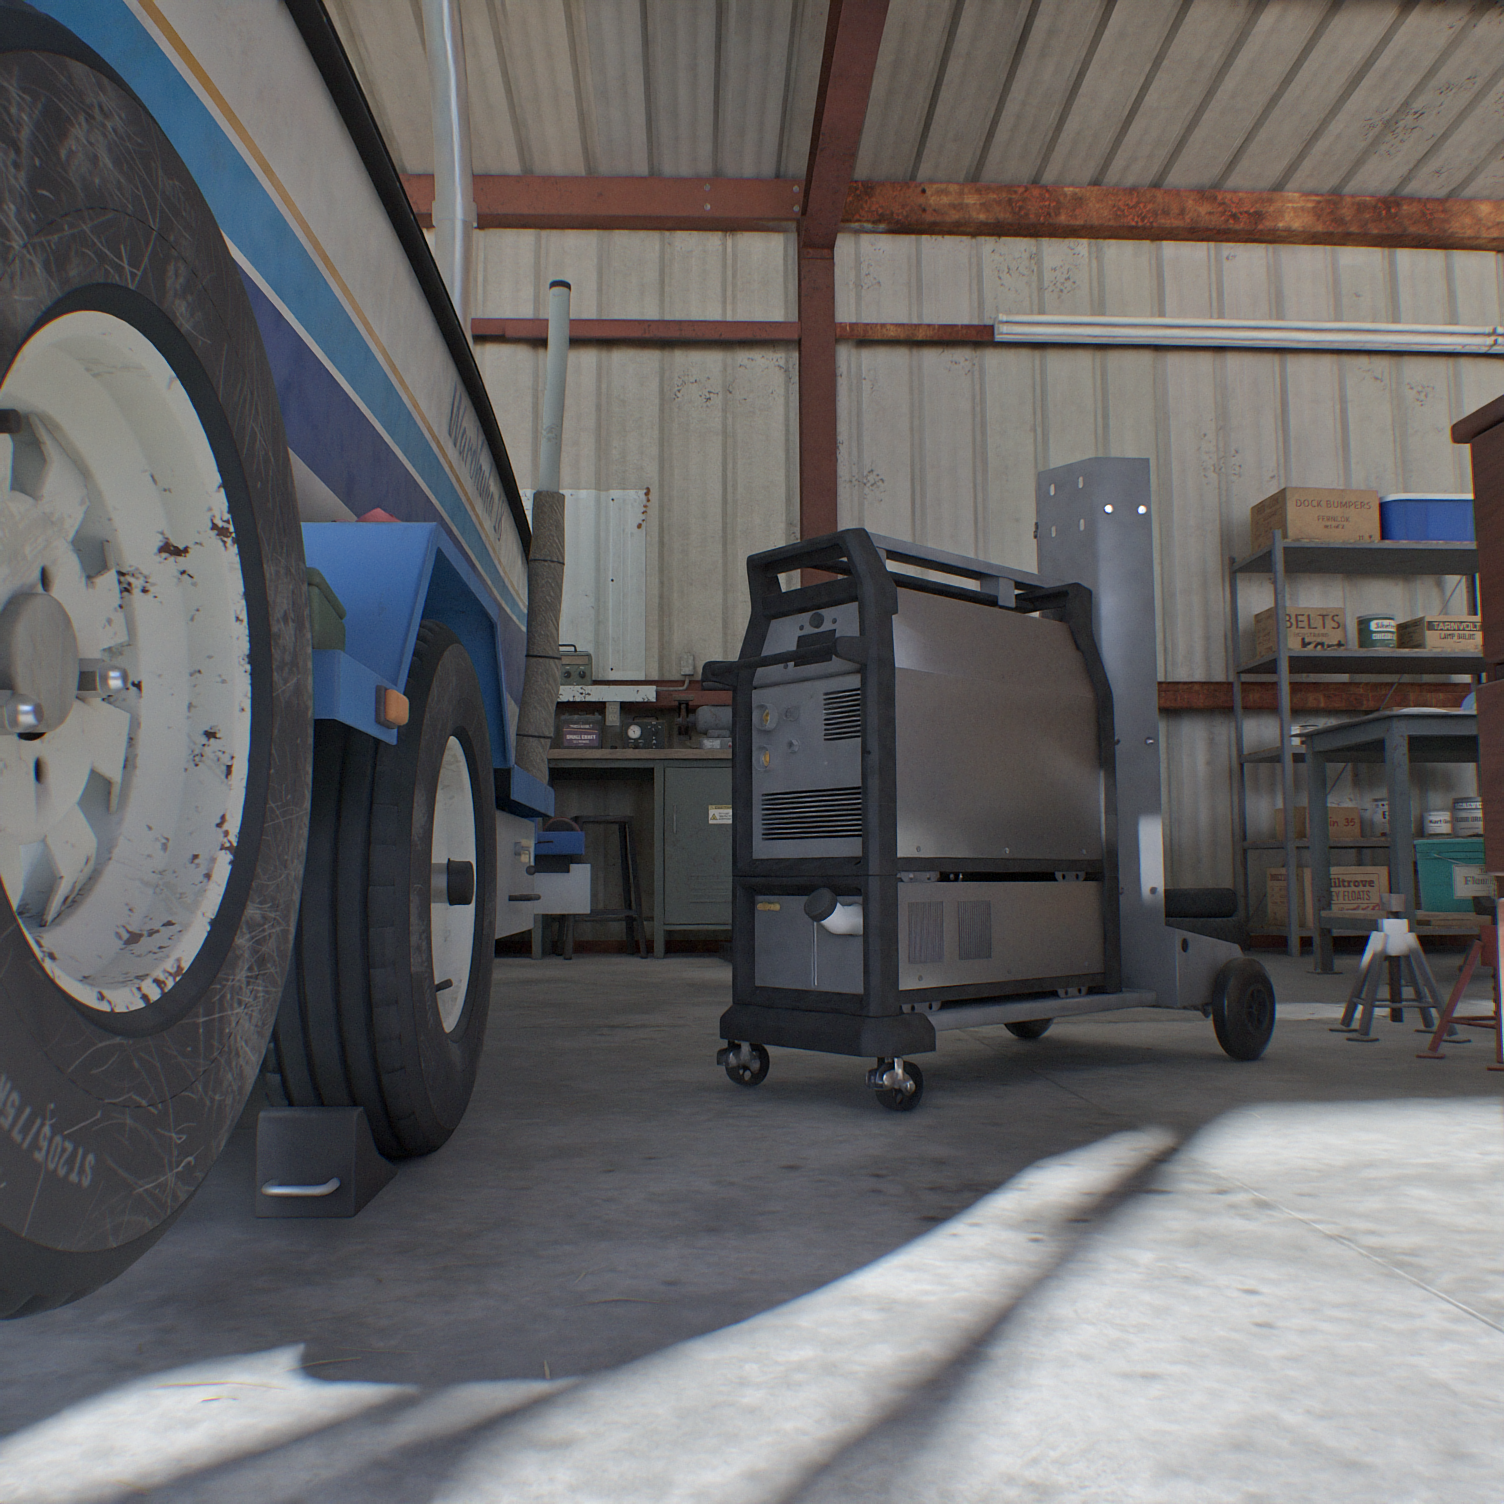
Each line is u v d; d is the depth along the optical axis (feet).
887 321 21.495
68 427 2.525
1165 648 21.282
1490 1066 7.475
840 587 6.790
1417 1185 4.700
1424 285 21.973
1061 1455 2.522
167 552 2.863
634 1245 4.025
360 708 3.751
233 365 2.751
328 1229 4.204
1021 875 8.091
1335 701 20.551
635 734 19.658
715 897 18.909
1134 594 8.380
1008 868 7.088
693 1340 3.184
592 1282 3.651
